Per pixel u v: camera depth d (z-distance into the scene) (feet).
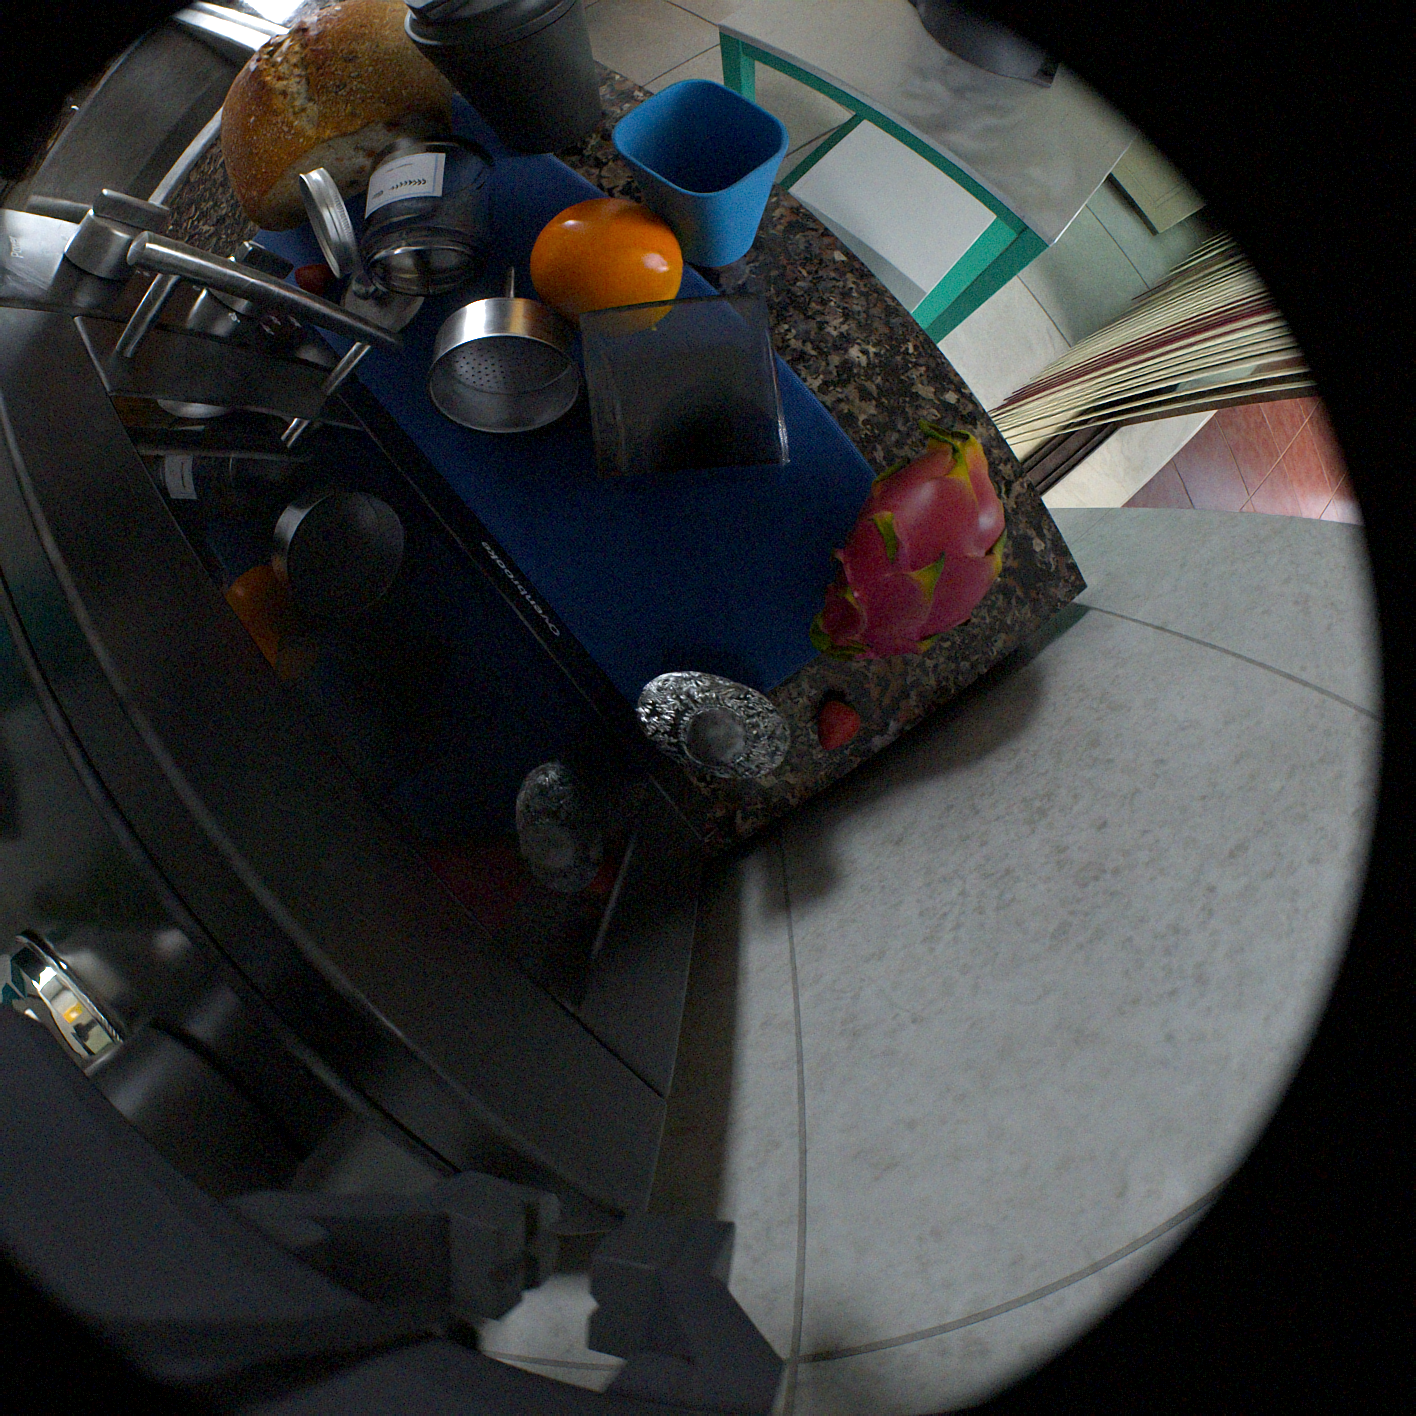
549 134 0.733
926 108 0.892
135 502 0.370
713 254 0.764
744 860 1.172
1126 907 0.401
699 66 2.559
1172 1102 0.209
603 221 0.651
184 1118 0.329
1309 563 0.343
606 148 0.791
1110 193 1.938
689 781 1.049
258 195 0.749
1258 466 2.217
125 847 0.328
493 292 0.934
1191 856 0.360
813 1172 0.440
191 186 0.962
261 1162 0.359
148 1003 0.404
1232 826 0.328
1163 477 2.670
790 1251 0.364
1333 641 0.266
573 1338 0.374
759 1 0.843
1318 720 0.261
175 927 0.335
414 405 1.038
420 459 0.965
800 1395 0.204
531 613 0.931
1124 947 0.370
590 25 2.531
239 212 0.971
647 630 1.065
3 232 0.287
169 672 0.330
